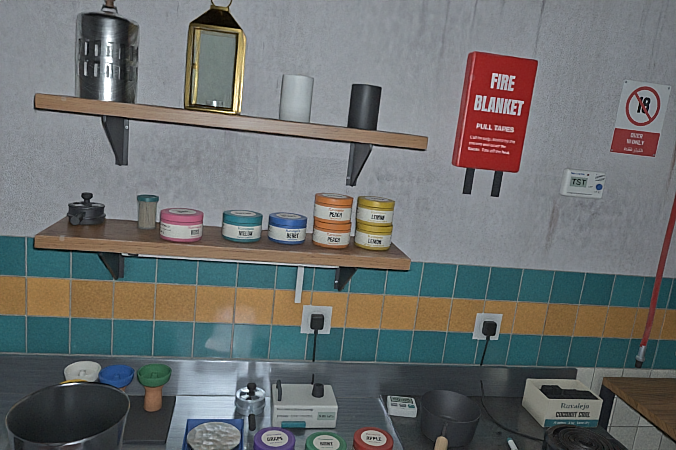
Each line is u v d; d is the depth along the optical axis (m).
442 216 1.422
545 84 1.394
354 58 1.295
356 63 1.299
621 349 1.608
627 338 1.606
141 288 1.318
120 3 1.182
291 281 1.382
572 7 1.363
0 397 1.279
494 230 1.457
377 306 1.439
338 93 1.306
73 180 1.242
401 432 1.304
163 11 1.200
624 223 1.523
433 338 1.489
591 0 1.368
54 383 1.314
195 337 1.368
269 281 1.371
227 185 1.306
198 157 1.280
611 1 1.378
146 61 1.216
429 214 1.414
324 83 1.295
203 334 1.370
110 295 1.308
